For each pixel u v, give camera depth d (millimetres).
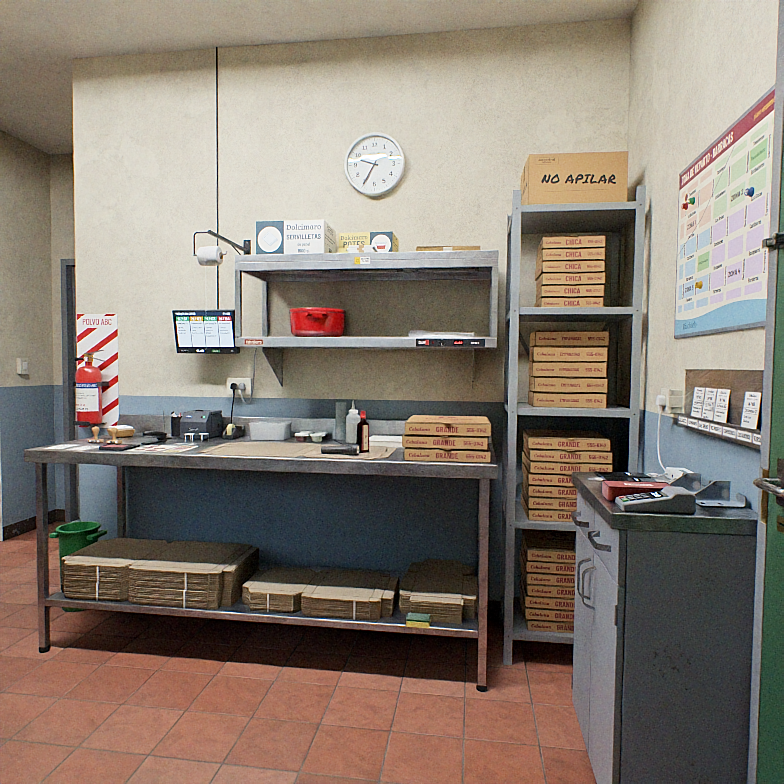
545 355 2535
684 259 1974
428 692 2304
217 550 2783
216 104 3044
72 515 4754
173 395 3165
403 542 3019
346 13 2733
